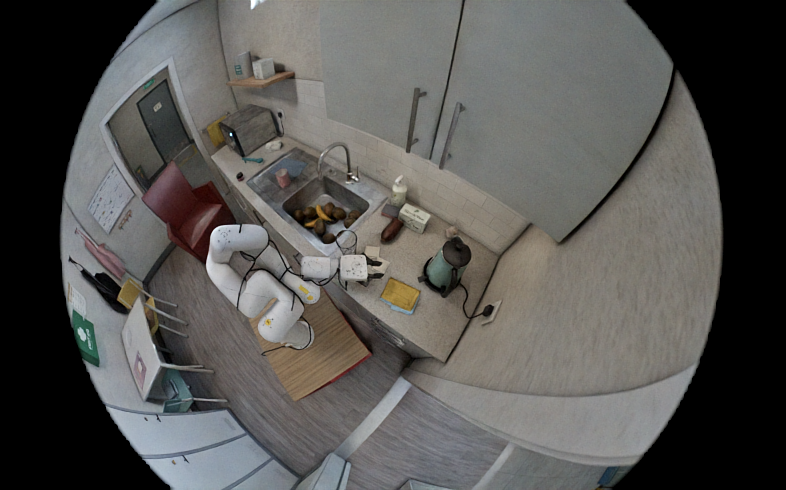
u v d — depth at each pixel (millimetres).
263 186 1170
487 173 434
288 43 754
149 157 2135
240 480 340
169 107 2031
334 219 1252
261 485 420
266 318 531
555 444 91
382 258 963
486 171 432
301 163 1294
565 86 196
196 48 736
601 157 224
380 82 418
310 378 695
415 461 998
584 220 341
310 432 1081
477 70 281
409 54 326
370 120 529
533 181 368
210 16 542
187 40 555
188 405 636
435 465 967
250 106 1332
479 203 879
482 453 1002
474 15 193
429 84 360
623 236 185
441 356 744
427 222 1030
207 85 1194
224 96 1481
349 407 1253
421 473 921
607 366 111
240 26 719
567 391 150
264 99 1293
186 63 766
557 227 390
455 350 744
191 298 1501
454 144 436
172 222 1398
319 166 900
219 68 1175
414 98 365
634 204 168
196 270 1678
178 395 642
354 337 812
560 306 295
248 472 470
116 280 712
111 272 643
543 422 138
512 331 428
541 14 121
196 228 1455
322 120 1110
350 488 787
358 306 1136
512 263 753
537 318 354
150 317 892
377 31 309
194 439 372
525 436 143
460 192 907
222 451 487
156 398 449
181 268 1650
